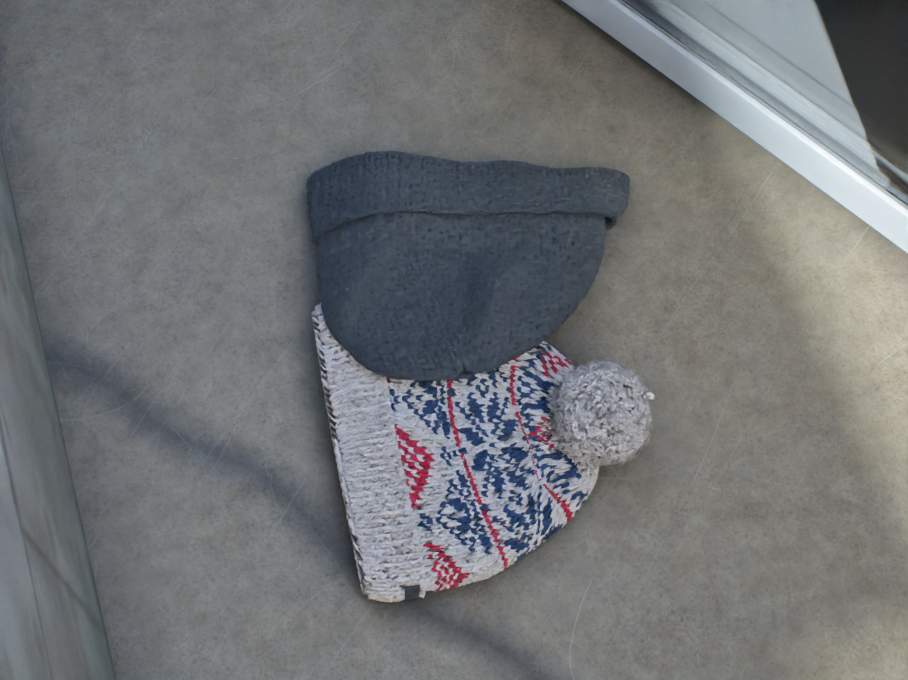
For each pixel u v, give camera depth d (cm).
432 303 113.1
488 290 112.5
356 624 107.4
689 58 120.9
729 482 111.1
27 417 101.5
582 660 105.8
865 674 104.7
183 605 108.3
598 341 116.4
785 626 106.3
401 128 125.4
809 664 105.1
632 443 106.7
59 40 130.5
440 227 117.0
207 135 125.7
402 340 110.9
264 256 120.6
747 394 114.1
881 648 105.4
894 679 104.5
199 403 115.2
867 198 116.2
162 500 111.9
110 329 118.2
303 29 130.2
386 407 109.8
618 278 118.7
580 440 106.6
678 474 111.5
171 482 112.5
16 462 93.7
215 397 115.4
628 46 126.1
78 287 119.9
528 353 113.2
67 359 117.1
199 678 106.0
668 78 126.8
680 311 117.3
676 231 120.4
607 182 119.9
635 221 120.9
